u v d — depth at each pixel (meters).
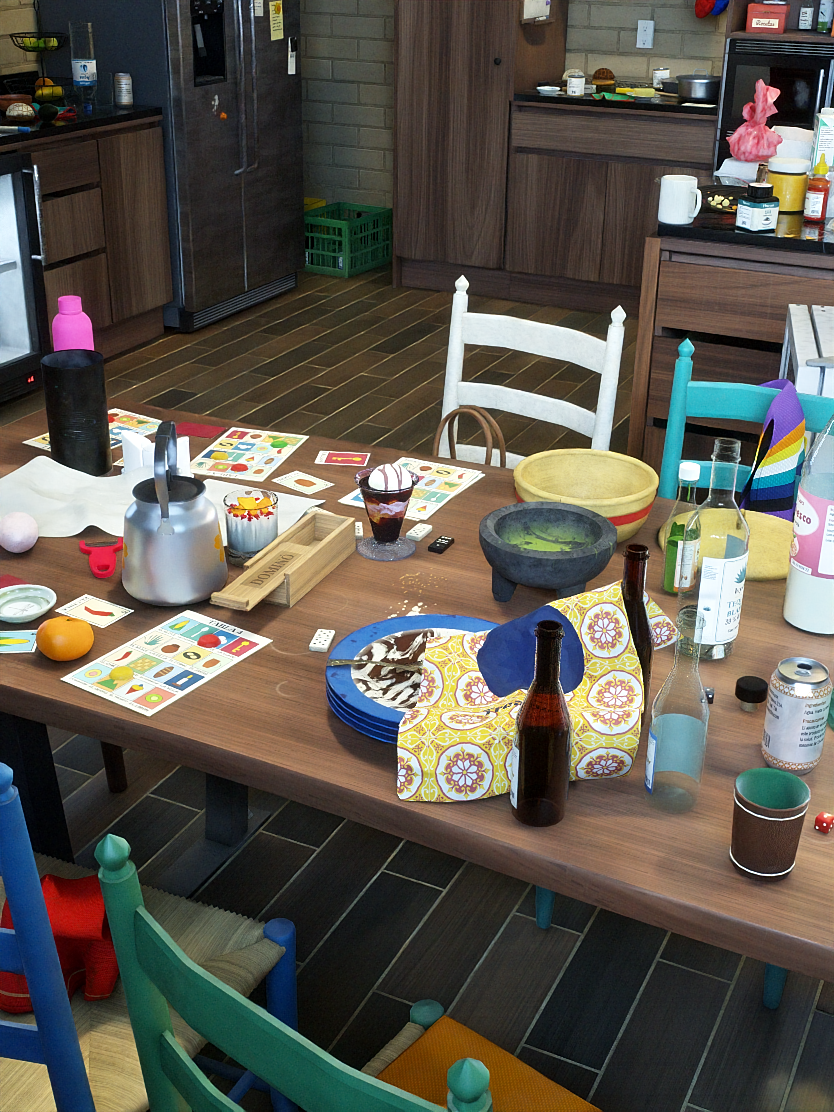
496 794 1.492
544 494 2.057
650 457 3.720
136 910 1.112
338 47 6.895
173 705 1.657
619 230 5.970
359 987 2.301
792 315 2.957
